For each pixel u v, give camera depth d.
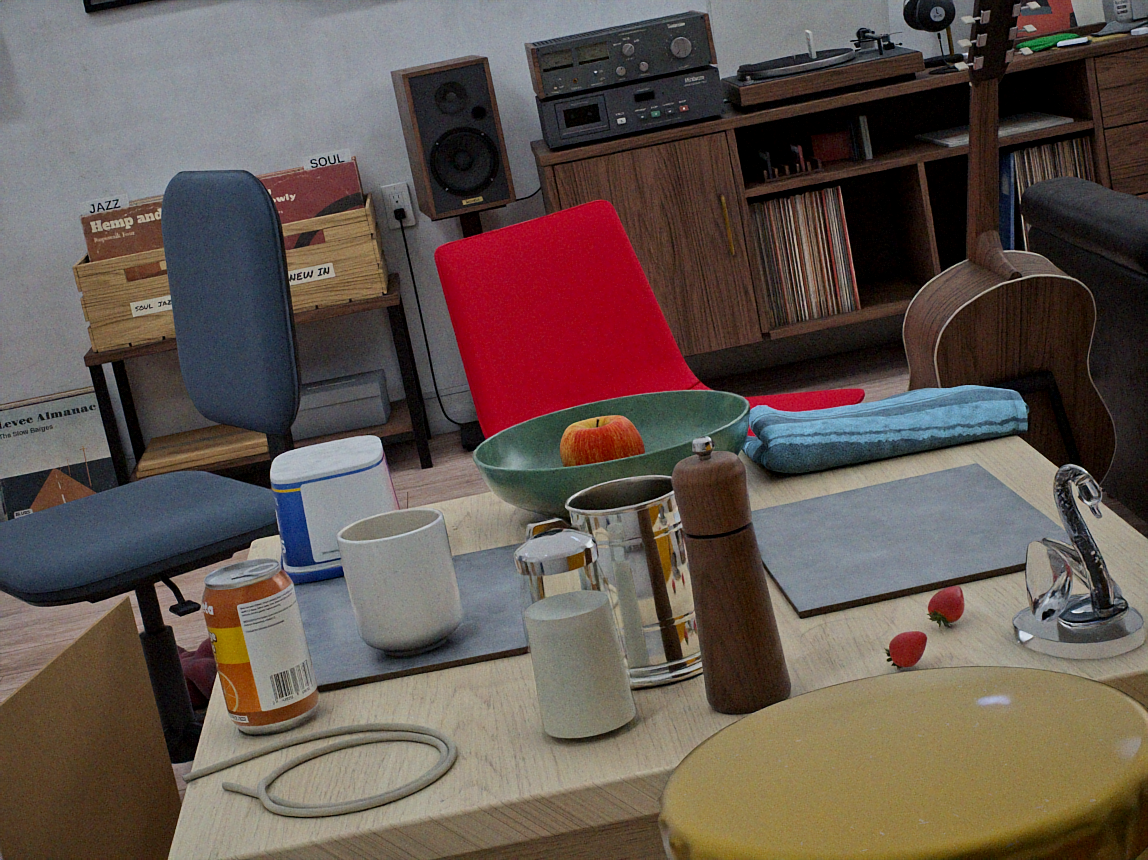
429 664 1.661
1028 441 3.671
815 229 5.533
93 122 5.780
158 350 5.524
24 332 5.887
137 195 5.829
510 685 1.598
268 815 1.441
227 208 3.464
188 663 4.161
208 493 3.559
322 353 5.952
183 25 5.742
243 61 5.772
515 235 3.684
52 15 5.715
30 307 5.874
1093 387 3.669
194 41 5.753
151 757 1.945
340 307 5.531
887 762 0.139
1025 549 1.654
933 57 5.754
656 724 1.466
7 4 5.702
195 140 5.808
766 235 5.525
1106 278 3.742
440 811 1.392
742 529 1.437
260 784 1.469
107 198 5.613
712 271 5.487
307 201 5.670
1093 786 0.129
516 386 3.618
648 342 3.760
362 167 5.851
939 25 5.603
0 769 1.688
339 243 5.504
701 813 0.137
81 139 5.788
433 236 5.903
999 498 1.794
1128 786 0.129
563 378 3.681
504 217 5.905
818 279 5.558
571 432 2.028
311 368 5.959
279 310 3.417
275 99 5.798
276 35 5.763
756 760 0.143
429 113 5.536
